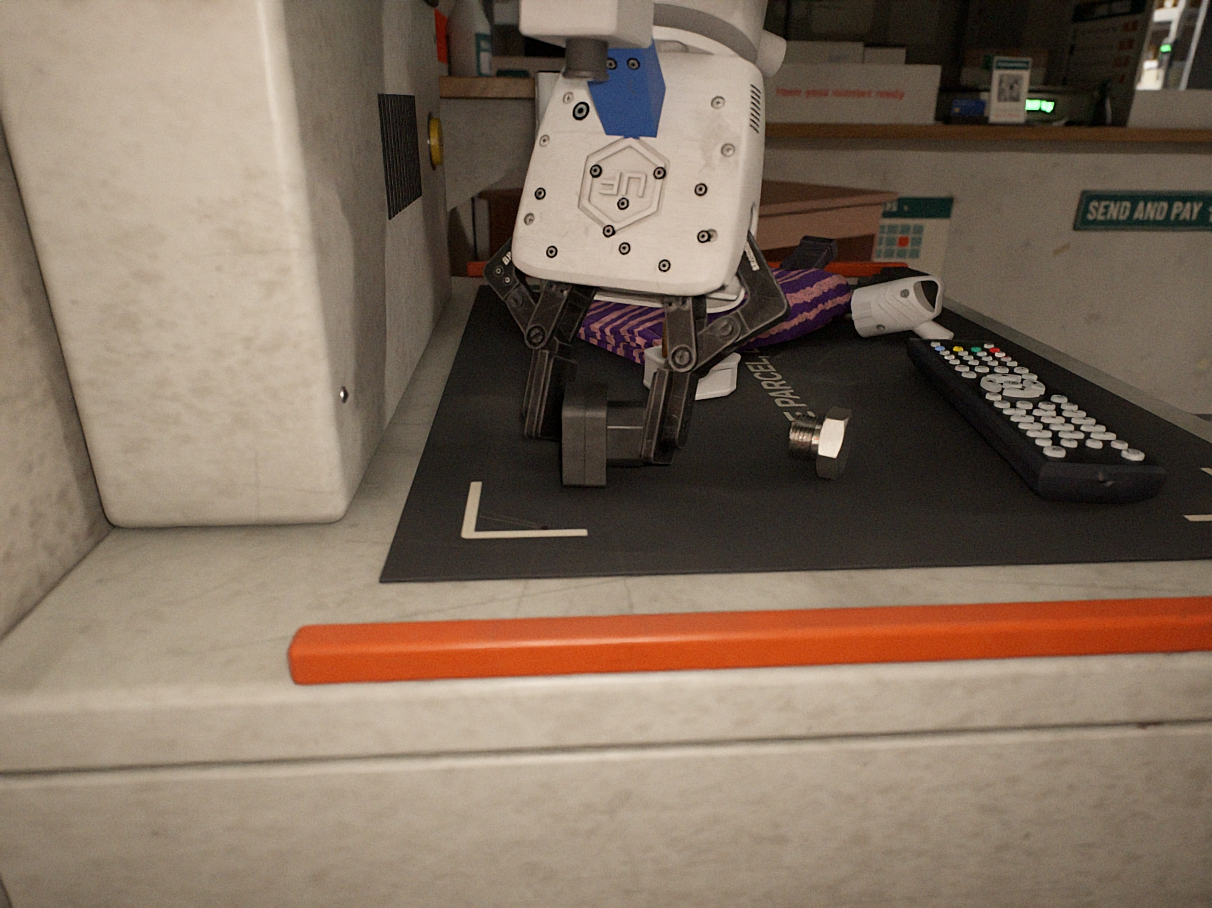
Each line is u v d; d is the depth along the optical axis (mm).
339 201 318
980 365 460
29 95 252
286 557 300
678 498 345
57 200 264
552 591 282
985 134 1970
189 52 250
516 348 552
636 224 333
